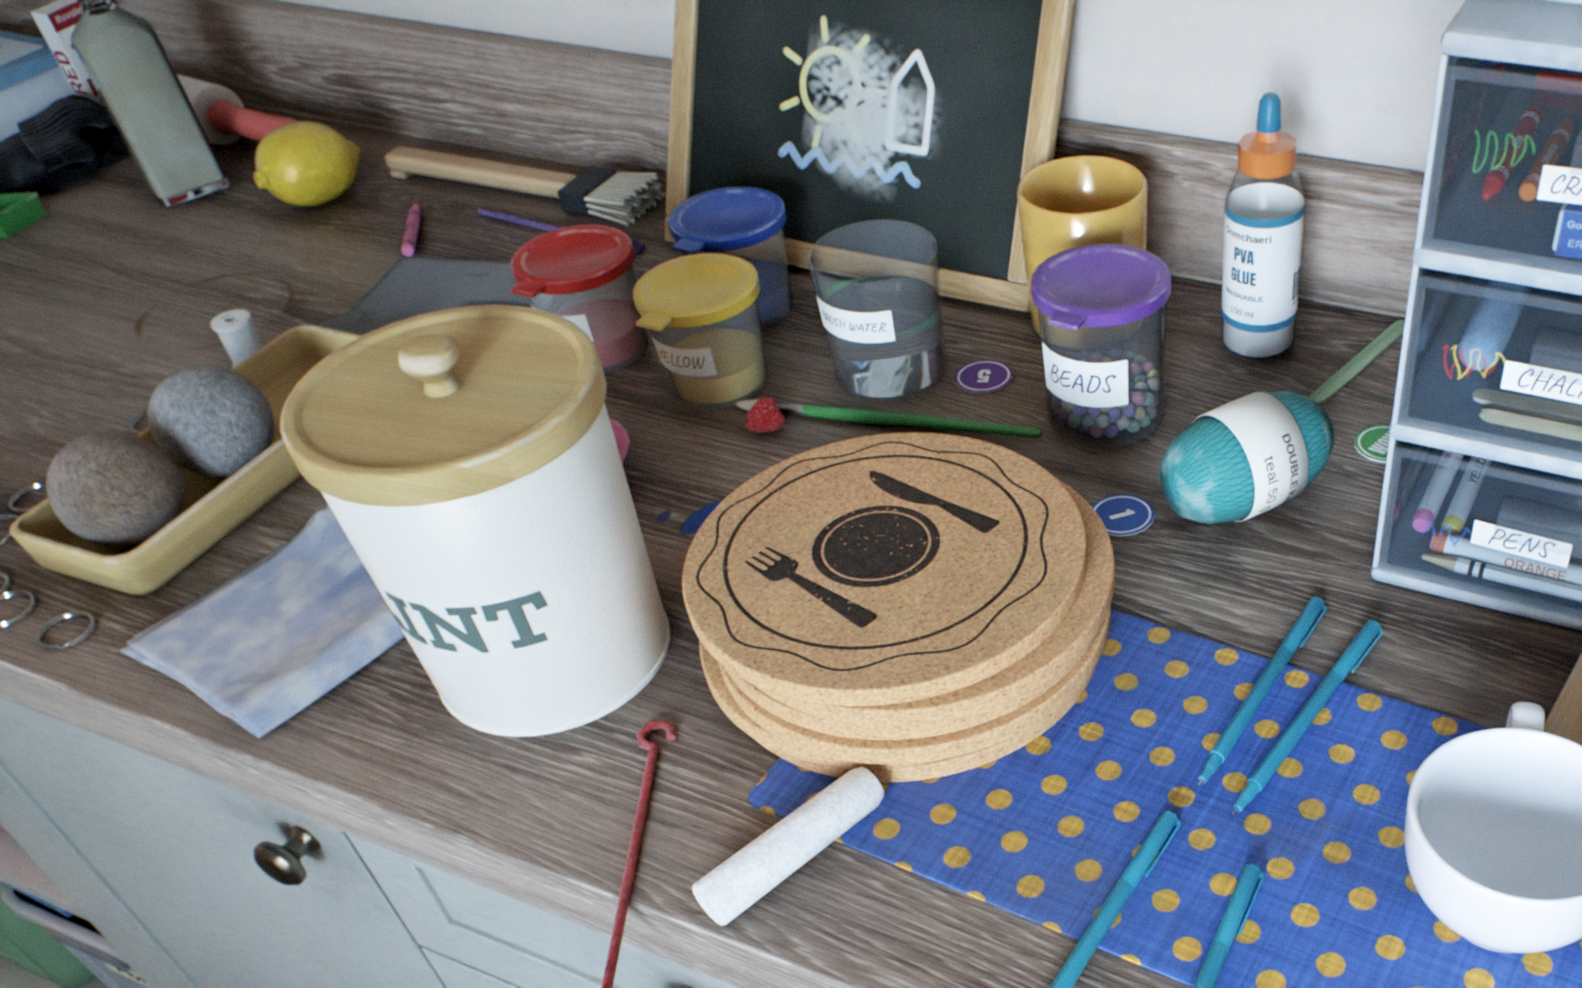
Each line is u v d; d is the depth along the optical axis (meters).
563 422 0.620
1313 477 0.804
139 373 0.977
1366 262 0.935
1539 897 0.607
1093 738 0.696
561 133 1.153
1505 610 0.741
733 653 0.662
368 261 1.072
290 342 0.948
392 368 0.654
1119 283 0.816
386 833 0.709
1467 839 0.621
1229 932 0.605
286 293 1.044
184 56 1.279
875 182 0.985
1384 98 0.878
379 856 0.792
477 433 0.615
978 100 0.940
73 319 1.033
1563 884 0.605
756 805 0.677
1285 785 0.670
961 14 0.928
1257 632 0.745
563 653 0.688
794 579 0.696
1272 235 0.856
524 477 0.619
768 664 0.655
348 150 1.126
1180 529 0.806
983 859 0.648
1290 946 0.608
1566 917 0.545
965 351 0.945
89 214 1.150
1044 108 0.920
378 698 0.743
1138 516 0.814
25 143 1.165
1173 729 0.698
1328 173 0.905
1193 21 0.895
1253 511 0.787
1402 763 0.676
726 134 1.019
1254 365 0.917
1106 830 0.656
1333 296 0.962
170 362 0.985
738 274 0.889
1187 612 0.758
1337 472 0.836
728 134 1.018
